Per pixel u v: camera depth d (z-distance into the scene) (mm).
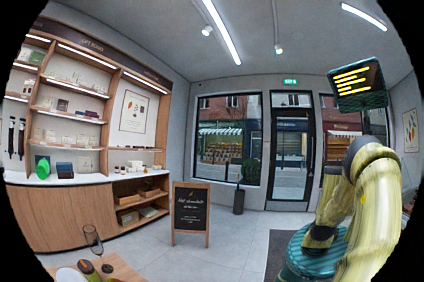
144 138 2121
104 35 1092
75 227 606
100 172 1305
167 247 1231
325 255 228
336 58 1408
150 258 956
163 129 2288
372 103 217
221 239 1527
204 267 961
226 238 1552
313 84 2204
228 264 1015
